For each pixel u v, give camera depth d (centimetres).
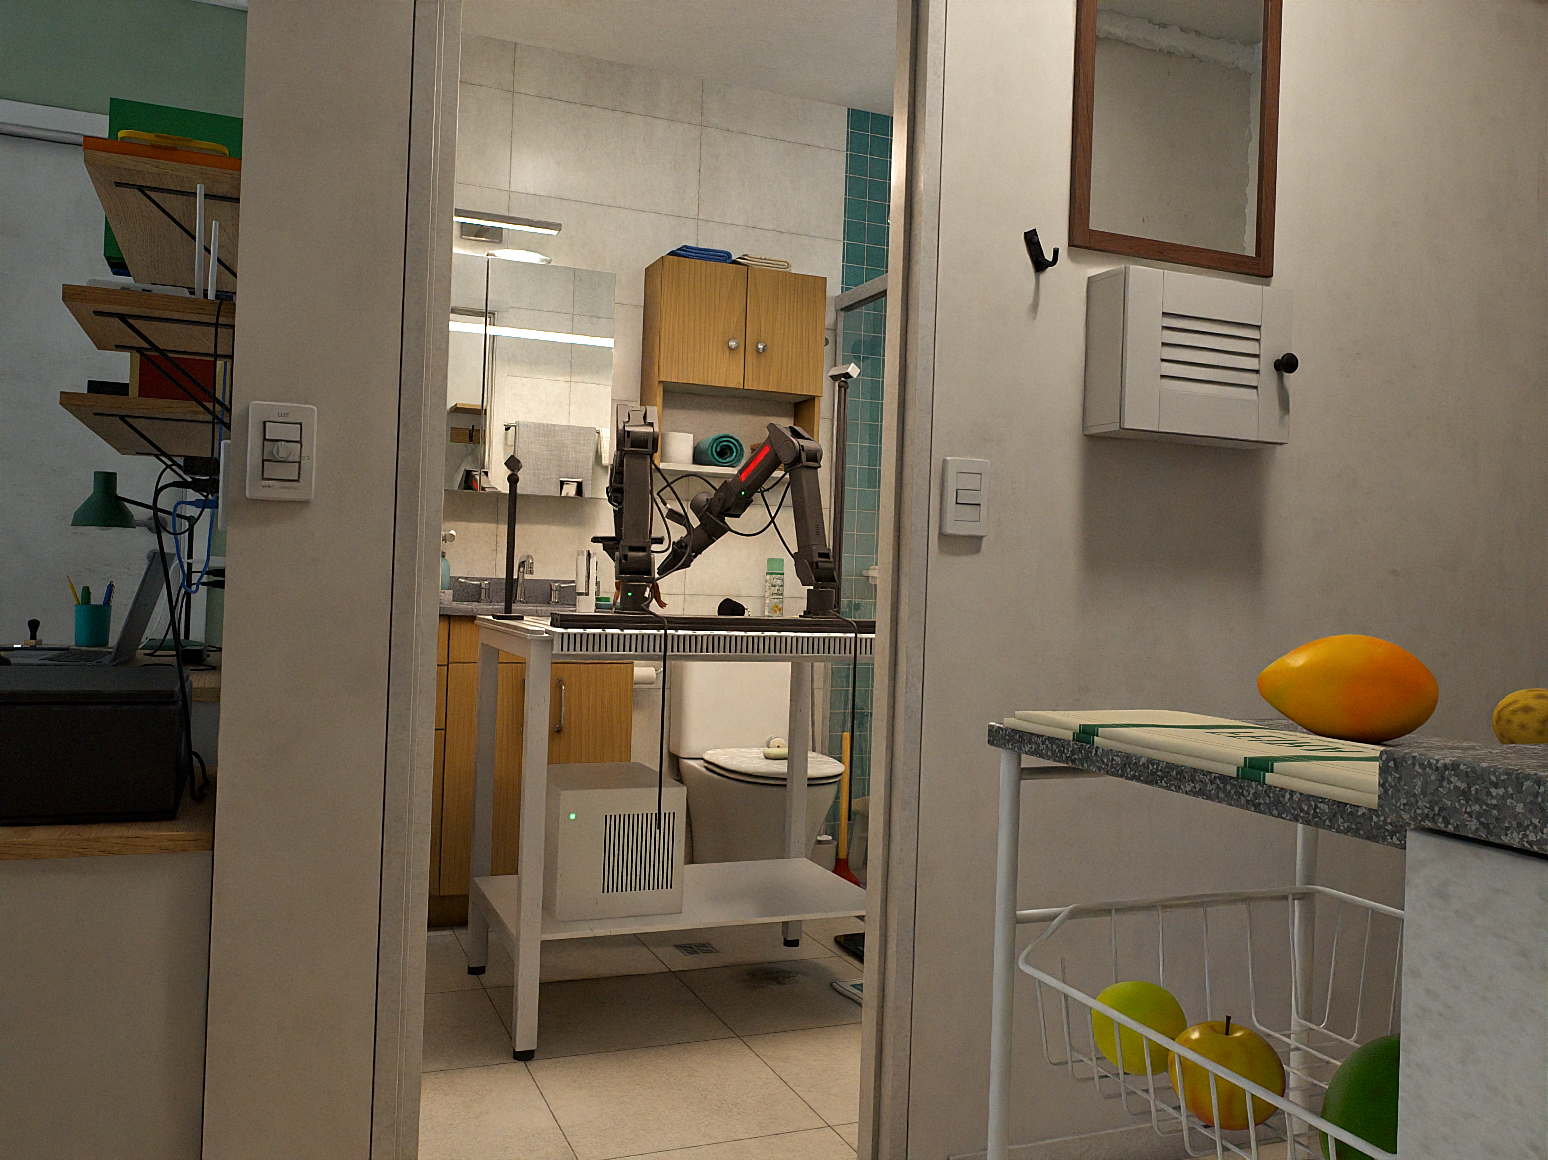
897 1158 193.4
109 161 202.3
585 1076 239.3
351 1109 162.7
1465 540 239.6
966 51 197.1
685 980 298.1
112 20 338.0
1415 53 234.0
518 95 379.0
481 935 296.8
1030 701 202.2
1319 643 94.0
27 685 161.8
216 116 280.5
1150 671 211.3
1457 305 238.5
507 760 334.8
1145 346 197.7
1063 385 204.4
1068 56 204.4
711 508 297.1
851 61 383.8
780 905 280.2
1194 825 215.1
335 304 161.5
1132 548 209.8
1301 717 93.5
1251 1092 71.8
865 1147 197.6
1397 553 232.9
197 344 185.9
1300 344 223.6
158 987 156.1
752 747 389.9
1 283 333.2
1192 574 214.6
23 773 156.2
